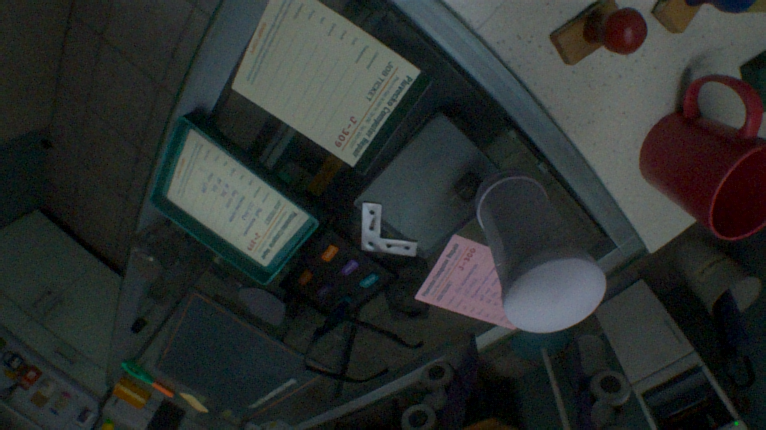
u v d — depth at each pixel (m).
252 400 0.590
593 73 0.222
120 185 1.486
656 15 0.184
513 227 0.205
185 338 0.495
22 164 1.291
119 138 1.331
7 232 1.365
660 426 0.949
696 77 0.206
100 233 1.716
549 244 0.174
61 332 1.335
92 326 1.480
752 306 1.029
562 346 1.706
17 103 1.025
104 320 1.551
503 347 1.790
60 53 1.095
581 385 0.106
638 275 1.368
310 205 0.310
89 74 1.164
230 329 0.455
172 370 0.582
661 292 1.452
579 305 0.175
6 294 1.208
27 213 1.512
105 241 1.748
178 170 0.308
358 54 0.231
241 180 0.307
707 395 0.873
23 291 1.285
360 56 0.232
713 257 1.107
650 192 0.267
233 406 0.628
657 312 1.162
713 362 1.056
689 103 0.204
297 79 0.246
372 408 2.378
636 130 0.240
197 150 0.294
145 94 1.200
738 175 0.197
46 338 1.258
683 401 0.935
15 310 1.206
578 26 0.192
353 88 0.246
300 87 0.249
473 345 0.144
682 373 0.928
